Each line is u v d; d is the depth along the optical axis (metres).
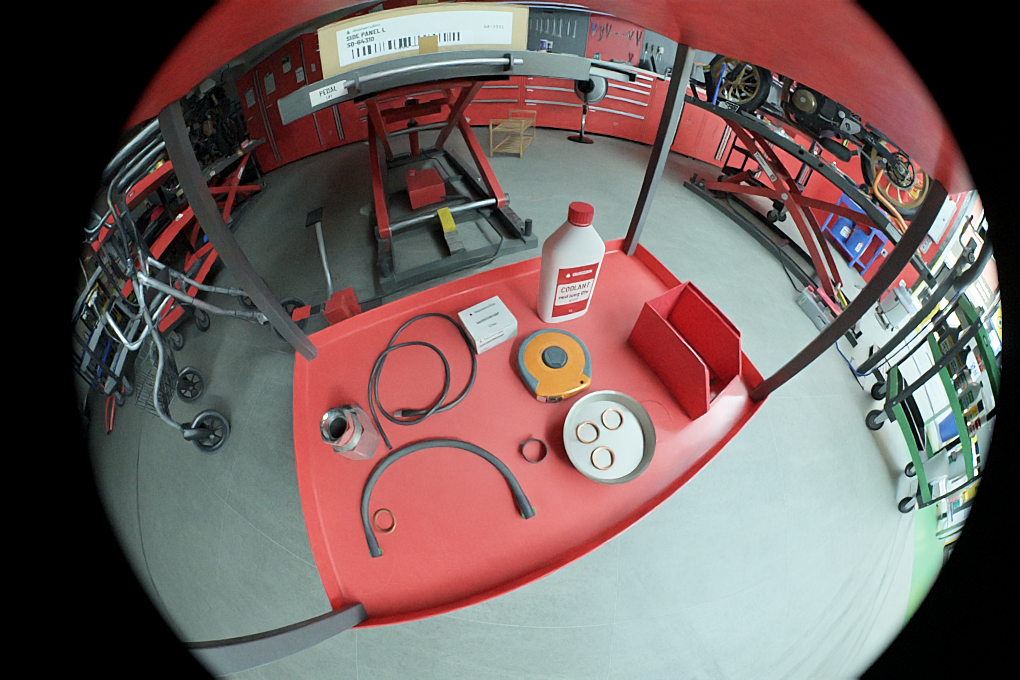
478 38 0.374
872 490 0.423
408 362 0.461
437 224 1.113
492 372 0.463
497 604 0.393
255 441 0.506
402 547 0.282
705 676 0.216
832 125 0.573
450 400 0.426
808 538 0.408
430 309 0.538
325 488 0.310
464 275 0.953
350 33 0.226
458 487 0.347
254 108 1.515
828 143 0.706
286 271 0.958
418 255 1.017
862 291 0.192
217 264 1.040
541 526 0.322
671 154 2.582
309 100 0.274
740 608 0.334
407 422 0.388
